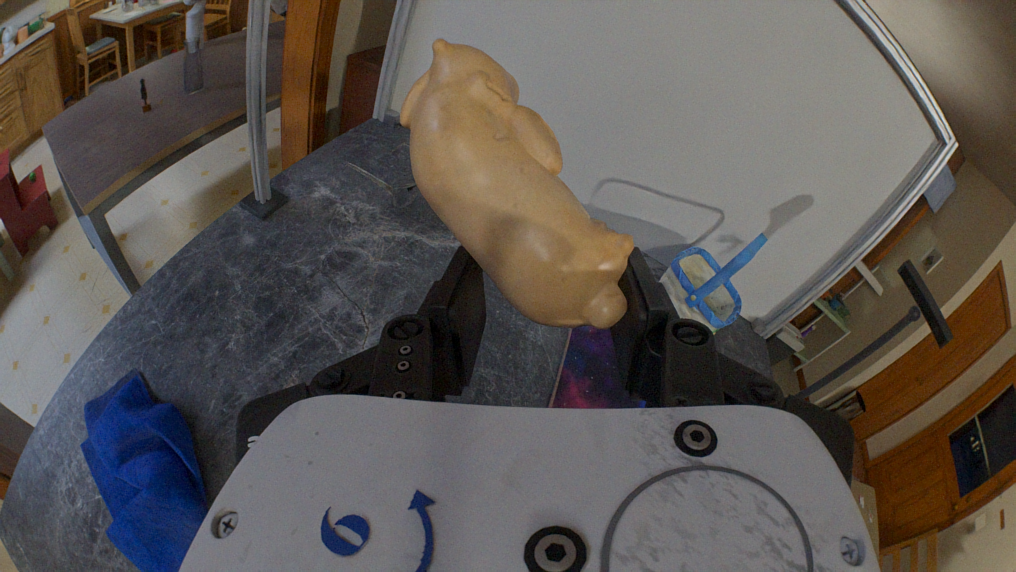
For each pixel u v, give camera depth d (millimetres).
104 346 247
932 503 1033
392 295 474
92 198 477
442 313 87
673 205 686
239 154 1681
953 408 1251
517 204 86
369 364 80
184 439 233
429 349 78
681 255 593
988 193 761
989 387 877
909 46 841
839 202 524
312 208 514
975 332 1035
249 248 426
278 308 395
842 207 527
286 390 74
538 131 92
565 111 637
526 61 594
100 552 115
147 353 278
